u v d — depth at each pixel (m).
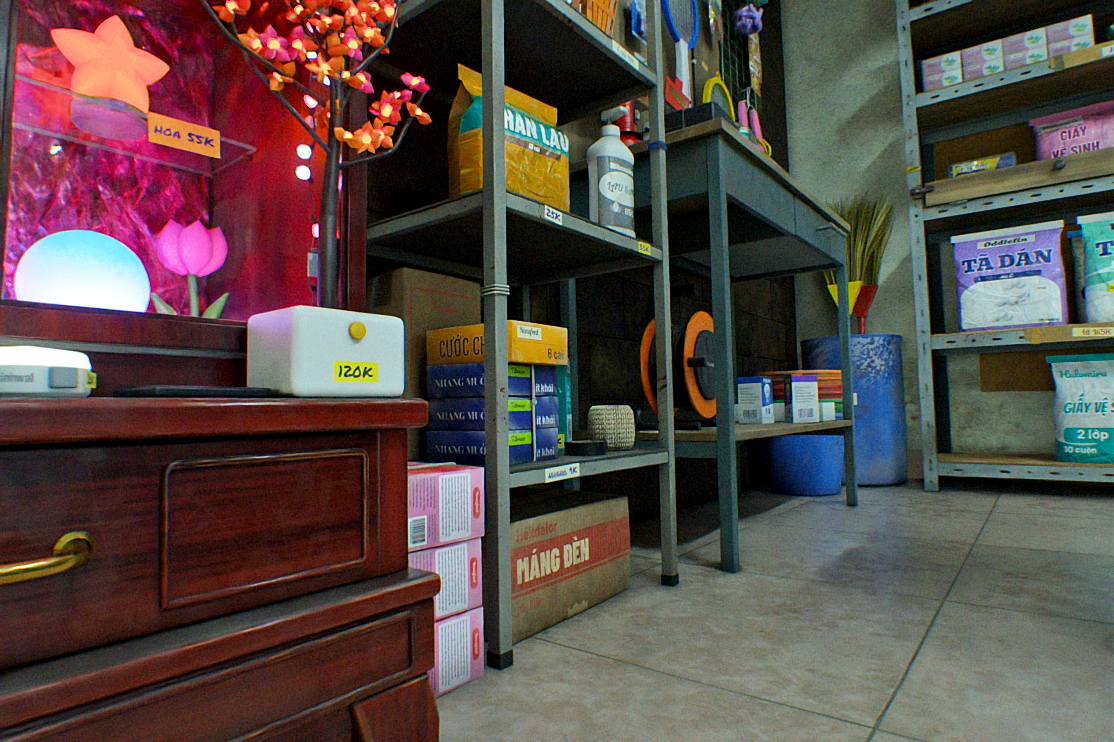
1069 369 1.886
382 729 0.476
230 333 0.498
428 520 0.635
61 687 0.321
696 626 0.828
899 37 2.100
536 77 1.067
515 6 0.874
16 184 0.634
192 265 0.615
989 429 2.214
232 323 0.504
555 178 0.901
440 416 0.836
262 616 0.417
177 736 0.368
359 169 0.601
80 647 0.349
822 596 0.943
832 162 2.582
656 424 1.294
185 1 0.720
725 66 2.200
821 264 1.818
